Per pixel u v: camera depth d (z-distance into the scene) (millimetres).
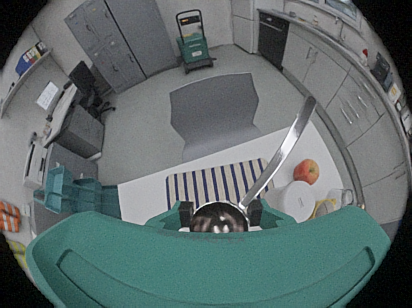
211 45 2003
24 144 535
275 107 1278
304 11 621
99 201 748
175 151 1264
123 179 1241
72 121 986
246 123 676
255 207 86
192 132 671
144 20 1014
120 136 1490
